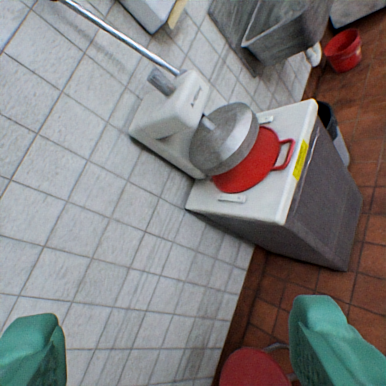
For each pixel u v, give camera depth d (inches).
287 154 26.64
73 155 27.91
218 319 48.11
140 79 32.72
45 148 25.99
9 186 24.18
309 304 3.25
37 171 25.67
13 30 23.39
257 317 53.30
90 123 28.88
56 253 27.56
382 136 50.49
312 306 3.20
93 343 31.33
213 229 44.99
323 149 32.22
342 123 58.44
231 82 44.97
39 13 24.65
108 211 31.25
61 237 27.77
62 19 26.05
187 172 36.65
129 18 31.00
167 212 37.59
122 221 32.67
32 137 25.13
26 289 25.88
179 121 23.30
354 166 52.02
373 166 49.27
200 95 23.59
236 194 30.89
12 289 25.04
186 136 33.05
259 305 54.12
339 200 38.04
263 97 52.19
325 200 34.16
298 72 61.45
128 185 32.83
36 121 25.25
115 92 30.59
